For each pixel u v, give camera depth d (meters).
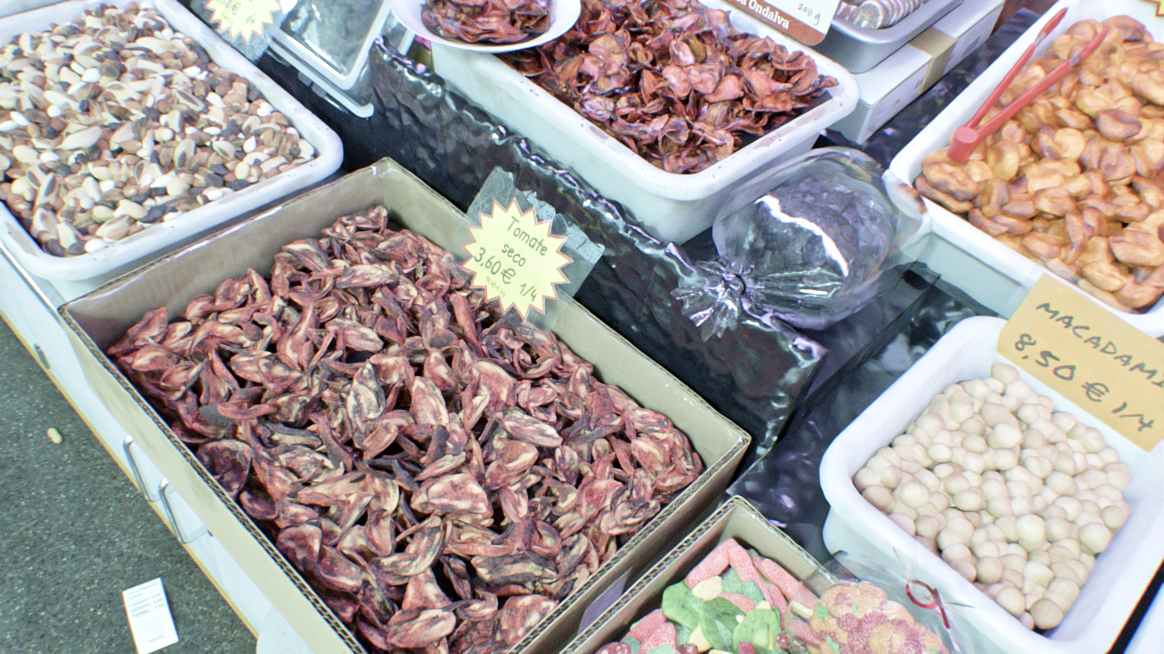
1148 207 0.708
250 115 0.878
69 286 0.755
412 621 0.592
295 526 0.624
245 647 1.418
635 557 0.634
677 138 0.721
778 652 0.584
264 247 0.807
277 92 0.907
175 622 1.430
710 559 0.632
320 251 0.800
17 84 0.845
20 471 1.569
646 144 0.731
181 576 1.481
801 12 0.828
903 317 0.785
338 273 0.779
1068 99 0.788
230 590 1.236
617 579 0.631
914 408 0.674
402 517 0.649
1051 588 0.588
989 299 0.775
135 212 0.762
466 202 0.842
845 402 0.753
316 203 0.822
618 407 0.740
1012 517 0.623
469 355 0.718
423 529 0.632
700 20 0.849
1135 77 0.777
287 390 0.688
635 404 0.744
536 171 0.745
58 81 0.851
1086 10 0.889
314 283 0.780
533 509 0.666
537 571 0.639
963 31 0.945
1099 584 0.583
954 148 0.731
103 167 0.794
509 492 0.662
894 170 0.757
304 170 0.831
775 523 0.664
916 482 0.607
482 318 0.763
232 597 1.255
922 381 0.658
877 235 0.695
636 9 0.830
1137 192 0.734
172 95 0.863
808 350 0.638
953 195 0.732
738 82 0.766
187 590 1.467
